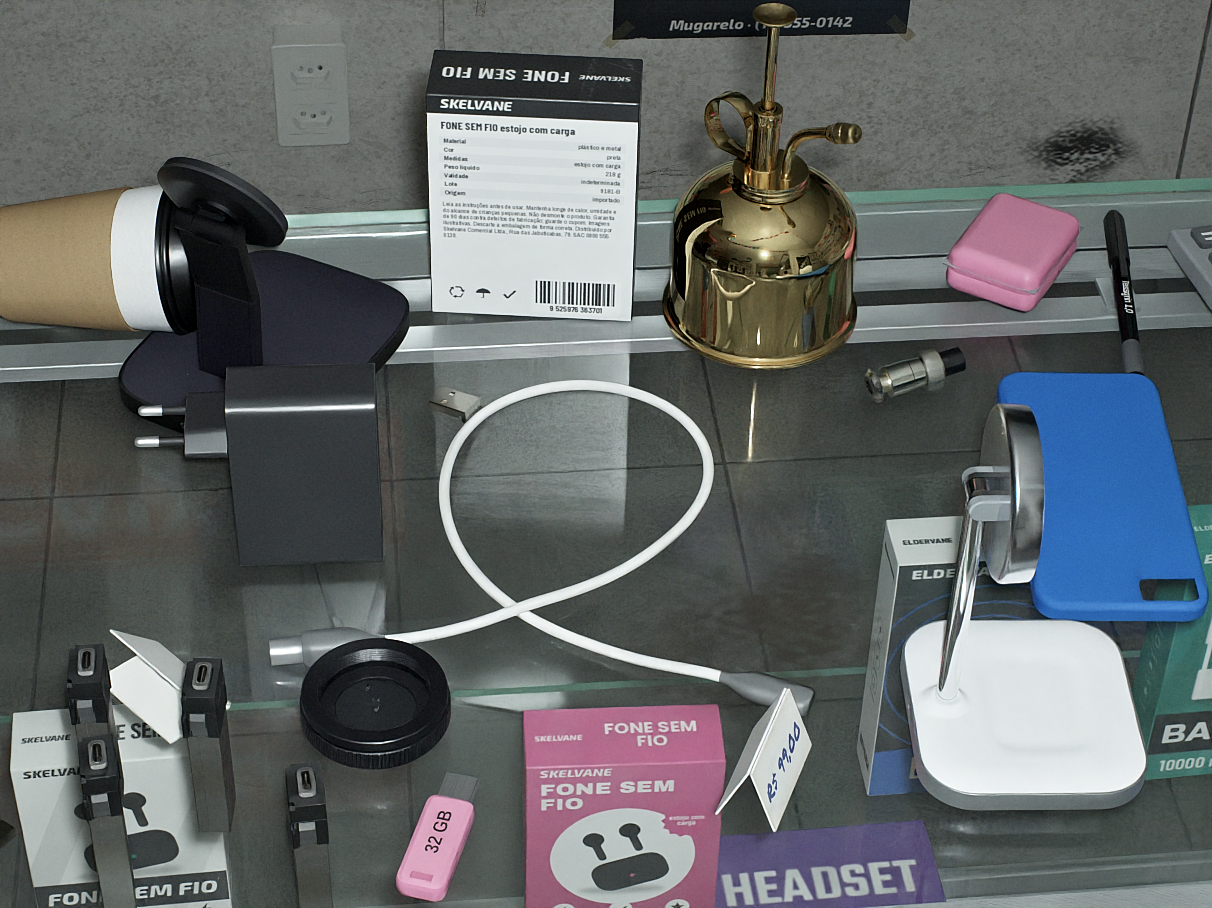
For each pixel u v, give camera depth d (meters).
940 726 0.924
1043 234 1.141
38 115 2.478
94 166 2.524
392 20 2.450
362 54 2.471
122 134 2.503
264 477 0.963
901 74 2.552
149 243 1.047
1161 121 2.623
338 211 2.590
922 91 2.568
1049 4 2.515
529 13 2.460
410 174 2.570
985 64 2.554
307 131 2.474
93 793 0.823
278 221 1.006
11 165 2.513
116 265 1.051
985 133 2.610
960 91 2.572
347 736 0.906
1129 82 2.586
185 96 2.482
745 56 2.518
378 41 2.464
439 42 2.472
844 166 2.619
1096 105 2.601
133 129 2.500
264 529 0.980
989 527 0.875
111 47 2.437
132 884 0.857
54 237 1.057
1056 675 0.947
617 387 1.082
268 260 1.134
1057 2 2.514
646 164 2.592
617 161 1.068
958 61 2.548
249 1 2.420
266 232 1.013
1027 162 2.640
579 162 1.069
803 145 2.596
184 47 2.445
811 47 2.519
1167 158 2.655
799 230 1.070
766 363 1.098
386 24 2.452
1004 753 0.914
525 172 1.074
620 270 1.105
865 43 2.523
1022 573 0.852
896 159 2.620
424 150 2.552
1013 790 0.903
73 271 1.054
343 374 0.956
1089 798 0.904
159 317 1.061
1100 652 0.955
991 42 2.537
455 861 0.878
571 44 2.488
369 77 2.489
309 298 1.113
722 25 2.490
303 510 0.975
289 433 0.949
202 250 1.024
